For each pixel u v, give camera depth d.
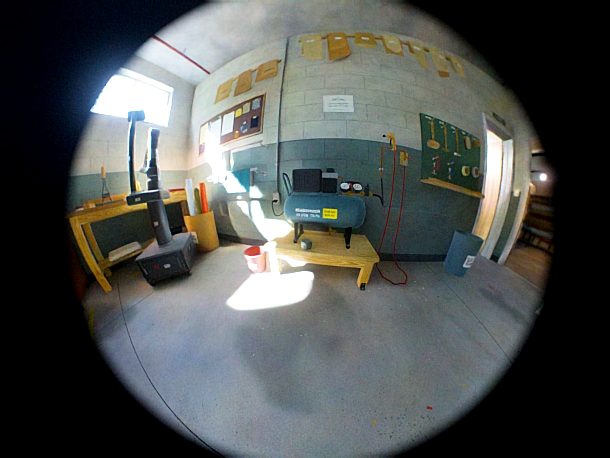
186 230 1.238
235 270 0.928
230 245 1.380
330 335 0.464
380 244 1.089
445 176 0.699
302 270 1.013
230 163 1.058
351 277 0.915
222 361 0.263
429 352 0.243
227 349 0.325
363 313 0.577
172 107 0.658
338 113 0.788
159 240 0.582
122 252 0.365
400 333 0.400
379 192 0.946
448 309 0.413
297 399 0.178
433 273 0.799
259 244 1.382
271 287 0.793
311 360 0.341
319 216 0.782
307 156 0.978
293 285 0.831
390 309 0.567
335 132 0.858
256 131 0.965
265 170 1.095
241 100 0.859
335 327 0.508
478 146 0.410
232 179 0.997
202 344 0.299
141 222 0.721
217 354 0.284
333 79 0.654
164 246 0.612
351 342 0.415
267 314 0.572
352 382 0.232
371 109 0.708
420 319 0.437
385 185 0.914
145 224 0.779
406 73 0.435
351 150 0.885
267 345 0.394
